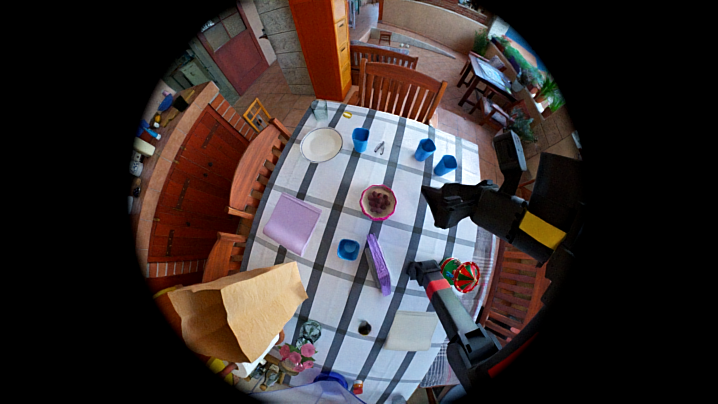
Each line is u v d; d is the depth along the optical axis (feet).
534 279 1.338
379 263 1.340
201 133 2.179
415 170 1.932
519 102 4.067
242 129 3.313
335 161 1.982
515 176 0.380
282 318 0.920
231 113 2.746
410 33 9.111
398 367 1.206
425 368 1.160
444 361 1.528
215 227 3.211
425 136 2.081
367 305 1.502
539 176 0.262
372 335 1.383
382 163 1.963
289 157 2.020
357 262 1.647
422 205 1.806
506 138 0.351
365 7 12.326
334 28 2.616
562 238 0.177
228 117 2.709
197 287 0.606
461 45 8.516
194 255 2.479
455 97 6.996
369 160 1.977
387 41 9.143
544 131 3.197
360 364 1.245
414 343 1.288
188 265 2.225
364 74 2.423
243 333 0.522
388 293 1.471
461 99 6.357
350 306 1.502
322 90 5.166
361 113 2.206
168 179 1.652
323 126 2.149
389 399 0.988
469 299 2.256
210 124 2.328
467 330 0.537
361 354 1.297
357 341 1.361
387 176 1.914
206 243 2.904
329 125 2.151
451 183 0.498
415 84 2.275
